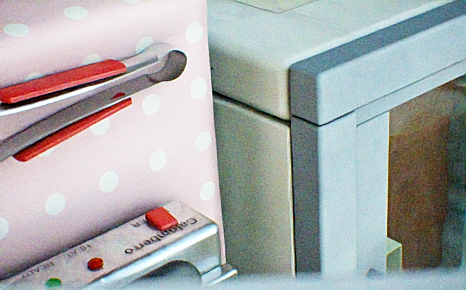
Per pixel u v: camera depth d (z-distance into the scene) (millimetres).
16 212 579
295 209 697
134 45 600
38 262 604
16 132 561
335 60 644
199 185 686
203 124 668
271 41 692
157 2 604
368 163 704
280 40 693
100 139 607
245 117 709
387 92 680
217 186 700
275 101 670
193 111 657
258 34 710
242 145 726
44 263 583
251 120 704
